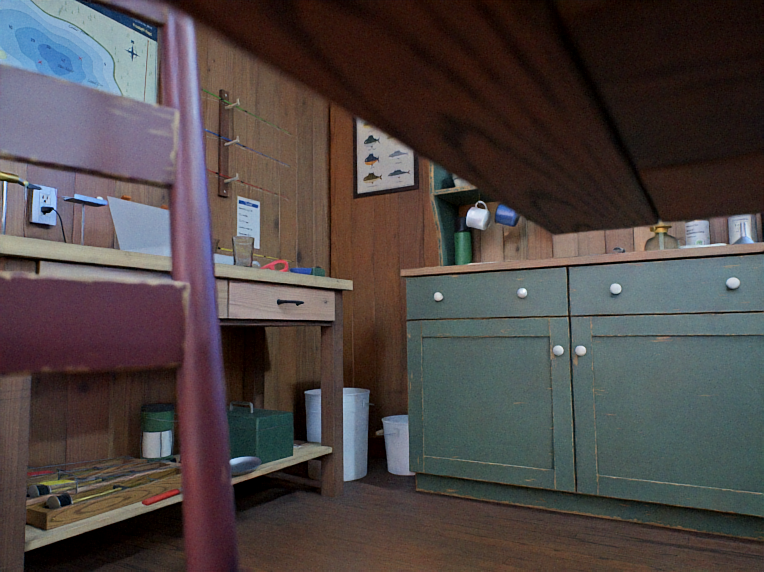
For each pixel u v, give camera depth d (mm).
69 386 1790
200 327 433
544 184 339
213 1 148
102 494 1448
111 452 1902
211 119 2366
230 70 2476
